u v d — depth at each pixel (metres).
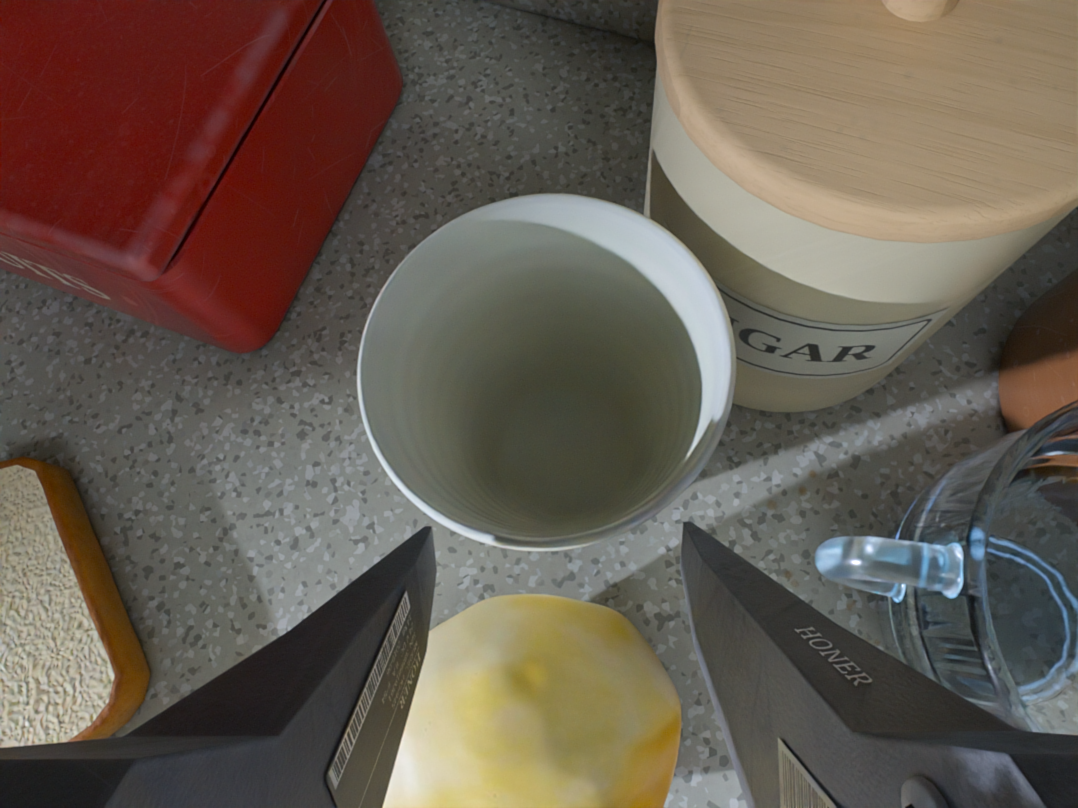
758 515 0.211
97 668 0.205
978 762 0.050
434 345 0.170
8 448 0.247
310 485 0.230
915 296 0.141
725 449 0.218
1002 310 0.222
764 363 0.183
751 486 0.214
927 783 0.056
